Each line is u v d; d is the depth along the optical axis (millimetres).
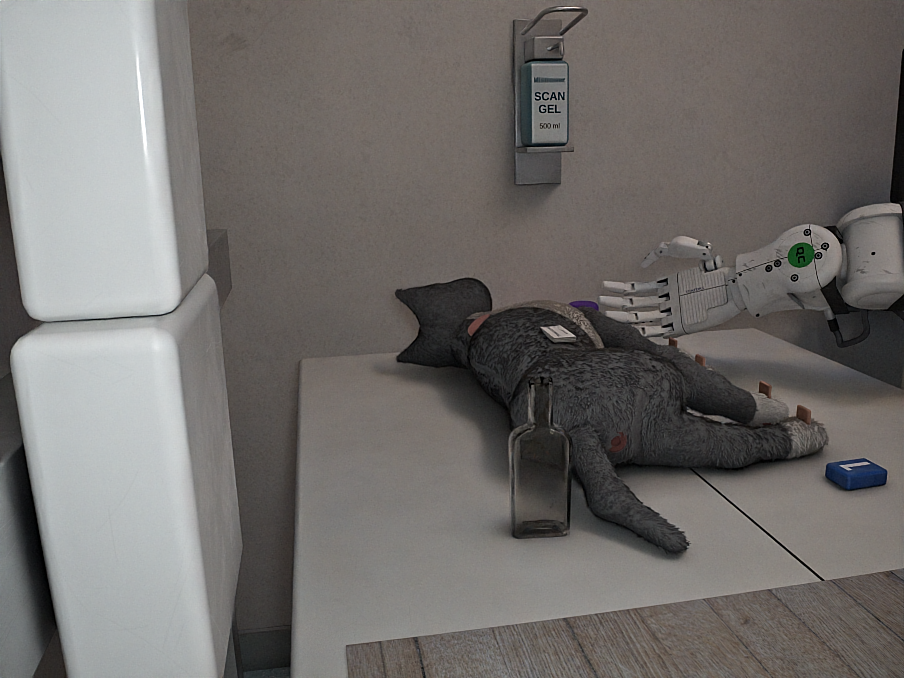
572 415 633
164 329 273
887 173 1641
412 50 1419
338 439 775
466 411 847
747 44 1523
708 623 461
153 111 270
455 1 1411
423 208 1490
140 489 277
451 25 1420
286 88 1397
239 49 1367
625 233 1571
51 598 285
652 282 997
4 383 351
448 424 809
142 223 275
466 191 1496
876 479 632
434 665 431
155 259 279
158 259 280
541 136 1411
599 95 1497
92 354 264
